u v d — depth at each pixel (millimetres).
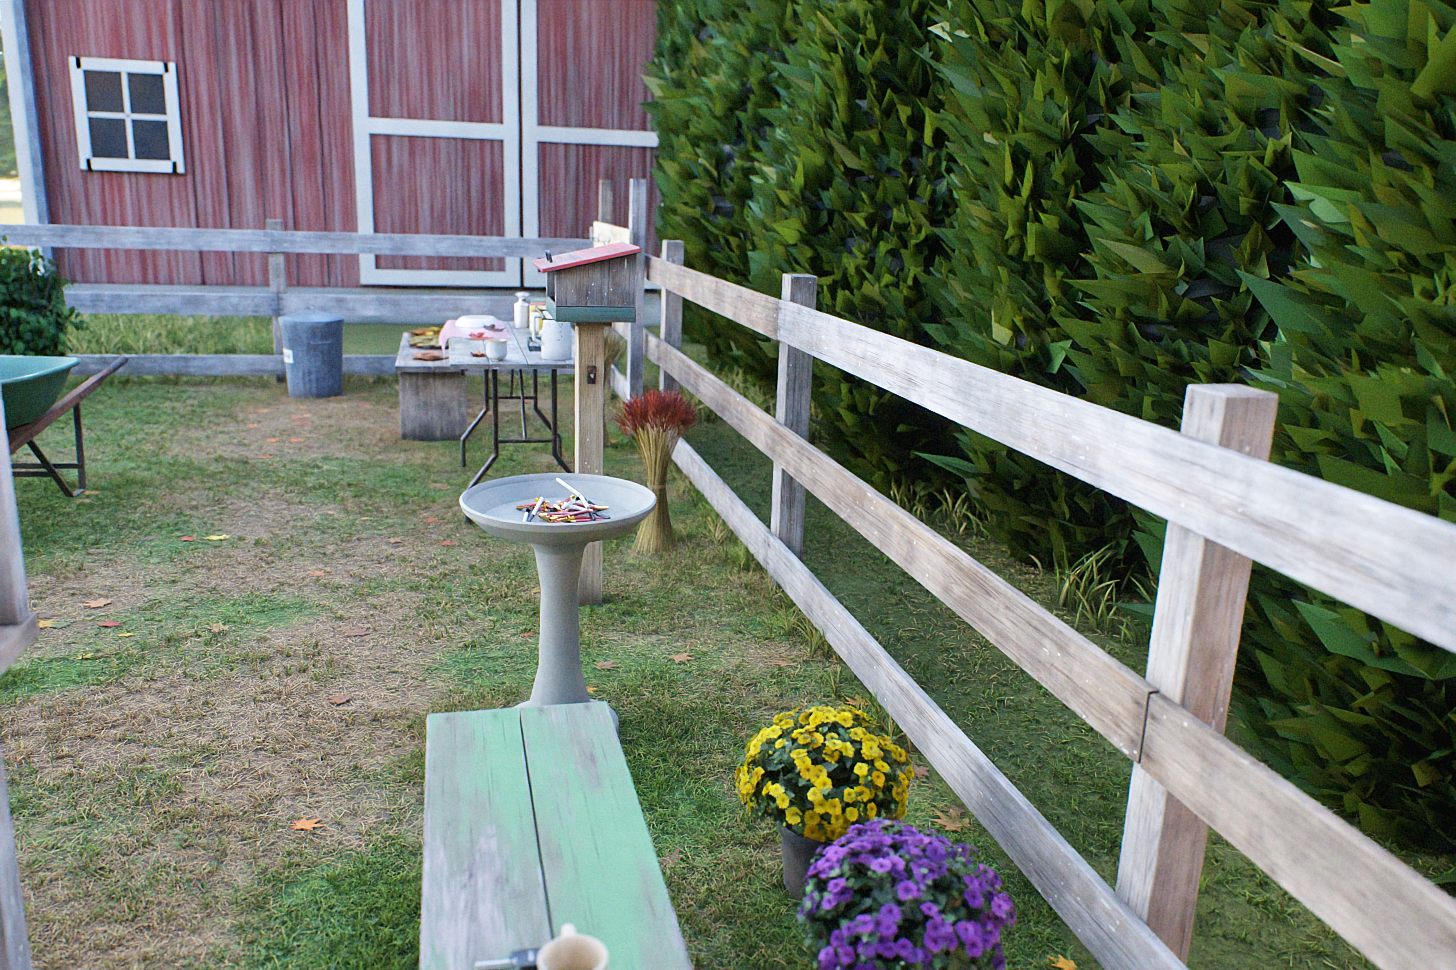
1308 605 2571
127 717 3041
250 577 4145
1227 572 1831
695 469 5406
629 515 2748
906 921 1798
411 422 6432
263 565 4282
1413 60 2154
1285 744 2899
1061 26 3658
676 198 7215
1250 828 1681
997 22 3866
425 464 5892
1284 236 3151
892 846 1910
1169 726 1865
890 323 4816
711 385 5030
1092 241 3437
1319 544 1531
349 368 8160
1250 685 2956
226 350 9352
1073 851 2200
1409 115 2192
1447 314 1993
